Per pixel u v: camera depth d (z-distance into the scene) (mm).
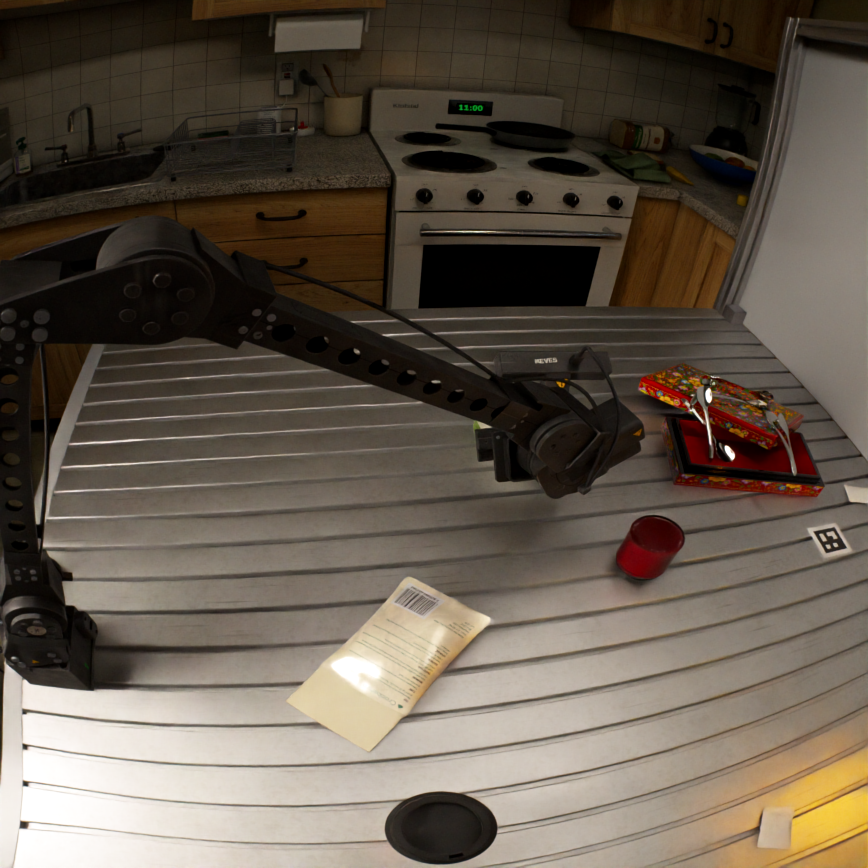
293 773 537
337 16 1340
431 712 610
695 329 1285
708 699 621
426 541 799
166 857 418
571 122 1947
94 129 1642
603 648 688
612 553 796
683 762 552
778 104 948
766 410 965
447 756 577
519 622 711
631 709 614
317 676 627
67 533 757
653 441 980
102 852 406
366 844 480
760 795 497
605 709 615
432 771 551
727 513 861
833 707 585
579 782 540
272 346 410
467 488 877
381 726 586
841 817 453
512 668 658
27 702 542
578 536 818
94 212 1344
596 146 1881
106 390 1003
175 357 1088
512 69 1764
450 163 1473
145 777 501
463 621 665
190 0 1351
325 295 1672
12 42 1279
